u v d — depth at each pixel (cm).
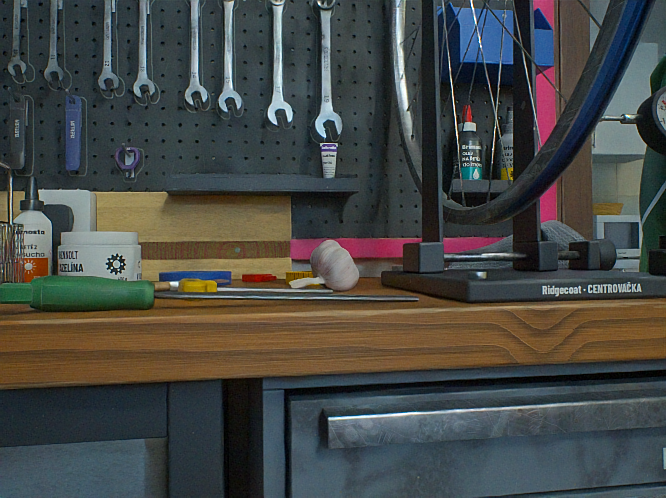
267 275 83.8
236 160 92.9
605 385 49.3
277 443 46.8
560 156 48.6
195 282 51.7
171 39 91.5
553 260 61.8
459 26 88.2
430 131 62.3
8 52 87.6
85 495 90.9
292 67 94.5
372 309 42.4
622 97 347.0
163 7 91.3
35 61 88.2
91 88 89.5
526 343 43.9
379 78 96.9
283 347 40.9
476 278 47.0
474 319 43.3
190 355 39.9
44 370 38.4
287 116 90.9
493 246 88.1
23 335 38.2
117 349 39.1
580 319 44.6
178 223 90.0
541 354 44.1
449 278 50.0
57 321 38.6
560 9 103.0
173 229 89.9
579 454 48.9
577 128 46.1
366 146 96.4
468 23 99.1
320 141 95.2
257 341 40.7
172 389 43.6
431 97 61.8
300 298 45.6
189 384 43.8
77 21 89.2
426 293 55.3
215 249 90.9
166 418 44.0
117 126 90.0
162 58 91.5
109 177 89.8
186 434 43.7
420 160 83.9
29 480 89.6
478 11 99.4
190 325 39.9
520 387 48.5
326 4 95.4
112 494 91.5
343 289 61.5
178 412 43.6
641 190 191.6
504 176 94.9
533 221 62.5
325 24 92.9
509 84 100.3
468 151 93.1
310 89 95.0
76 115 86.7
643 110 45.4
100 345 39.0
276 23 91.7
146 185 90.7
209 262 90.7
